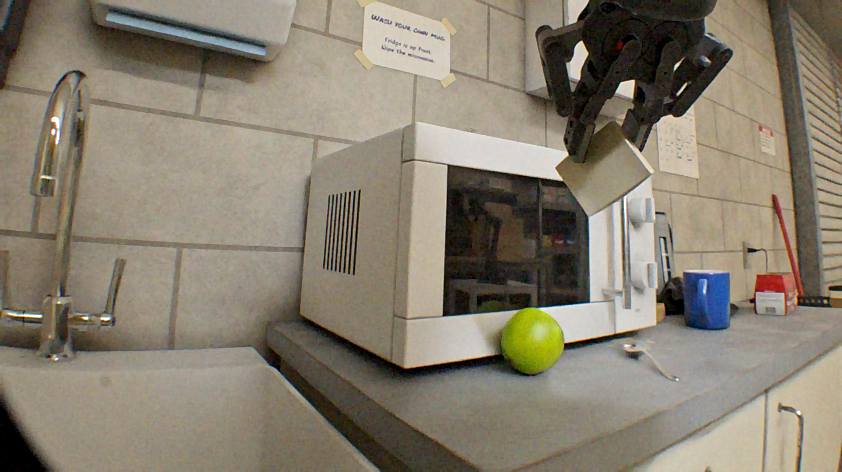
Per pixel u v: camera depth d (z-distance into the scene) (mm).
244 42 704
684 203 1561
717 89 1868
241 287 715
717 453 466
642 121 324
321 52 857
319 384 498
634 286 673
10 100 559
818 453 690
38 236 561
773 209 2078
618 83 290
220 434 555
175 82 701
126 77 659
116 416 491
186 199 687
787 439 596
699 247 1584
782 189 2193
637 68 291
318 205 713
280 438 512
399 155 511
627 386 437
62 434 447
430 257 475
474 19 1102
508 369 500
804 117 2293
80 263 588
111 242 617
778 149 2235
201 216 696
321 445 414
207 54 736
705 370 485
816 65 2761
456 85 1038
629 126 336
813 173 2251
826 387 730
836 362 780
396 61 951
